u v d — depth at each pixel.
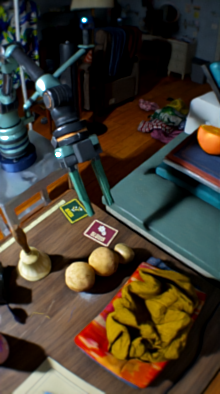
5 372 0.327
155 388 0.321
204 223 0.569
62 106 0.415
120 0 3.866
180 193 0.644
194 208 0.605
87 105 2.511
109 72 2.244
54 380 0.330
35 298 0.464
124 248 0.511
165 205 0.612
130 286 0.397
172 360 0.365
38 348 0.381
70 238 0.584
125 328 0.317
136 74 2.673
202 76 3.661
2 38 1.213
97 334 0.365
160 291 0.376
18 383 0.314
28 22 1.274
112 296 0.477
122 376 0.306
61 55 1.558
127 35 2.106
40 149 1.051
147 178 0.685
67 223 0.617
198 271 0.532
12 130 0.833
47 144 1.080
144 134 2.360
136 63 2.573
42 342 0.392
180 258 0.556
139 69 2.647
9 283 0.484
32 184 0.886
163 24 3.712
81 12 3.859
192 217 0.583
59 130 0.413
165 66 4.321
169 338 0.304
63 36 3.484
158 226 0.564
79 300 0.468
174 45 3.446
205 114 0.990
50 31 3.448
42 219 0.623
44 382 0.324
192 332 0.407
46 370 0.344
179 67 3.668
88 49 0.954
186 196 0.636
